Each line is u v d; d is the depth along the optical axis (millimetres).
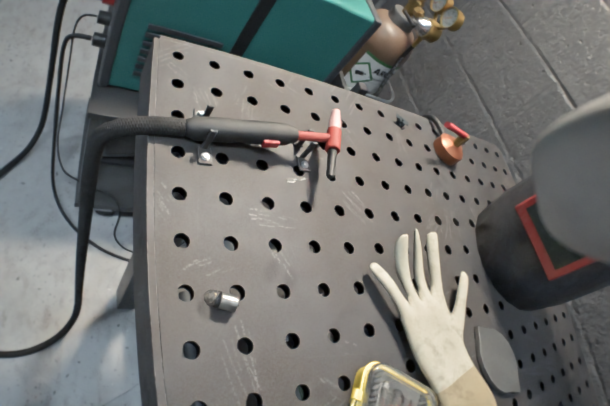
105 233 1155
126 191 1137
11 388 796
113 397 936
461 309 496
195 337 309
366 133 618
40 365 867
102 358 972
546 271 507
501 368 497
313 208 459
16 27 1282
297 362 349
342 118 584
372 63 993
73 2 1508
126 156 1146
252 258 380
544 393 542
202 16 696
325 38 813
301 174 484
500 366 497
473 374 433
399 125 667
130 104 807
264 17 727
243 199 409
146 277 316
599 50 744
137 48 722
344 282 430
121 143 1152
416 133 695
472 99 1038
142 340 318
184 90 436
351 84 1055
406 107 1250
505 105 949
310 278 407
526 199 565
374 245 499
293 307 378
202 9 681
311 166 493
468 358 450
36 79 1244
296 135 448
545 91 856
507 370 502
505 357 514
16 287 922
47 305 952
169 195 361
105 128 358
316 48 834
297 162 481
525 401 506
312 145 467
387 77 1009
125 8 629
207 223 370
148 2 637
